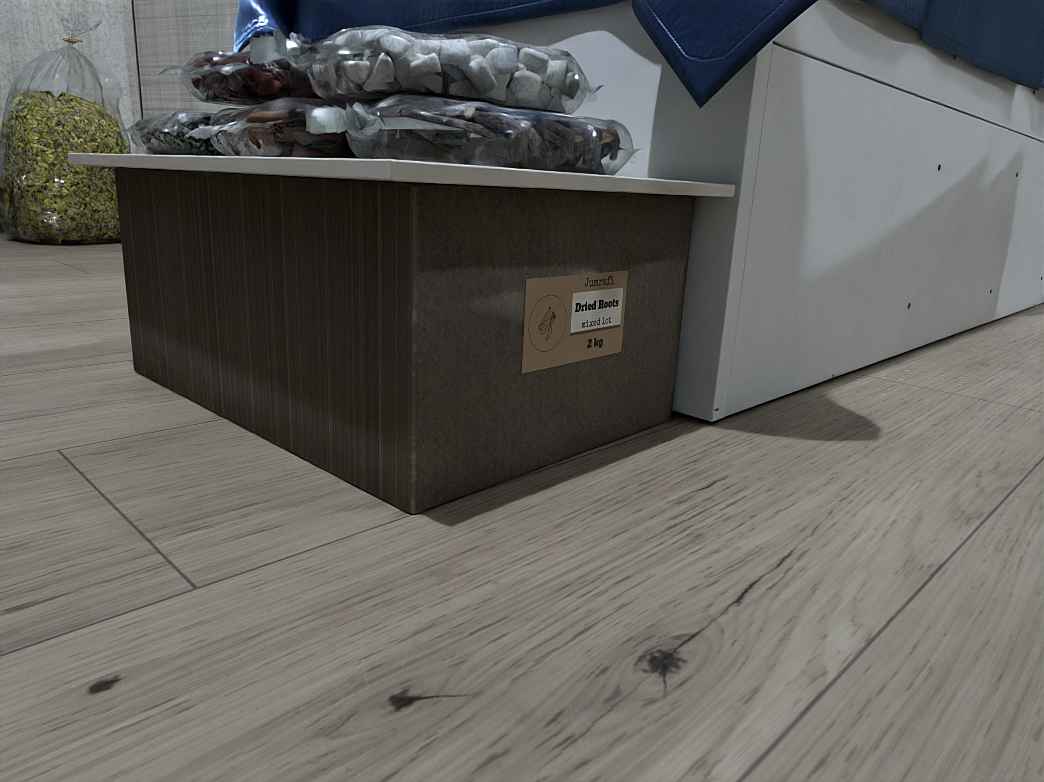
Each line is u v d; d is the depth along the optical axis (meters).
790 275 0.546
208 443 0.431
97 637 0.249
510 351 0.375
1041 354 0.825
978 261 0.911
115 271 1.115
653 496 0.387
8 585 0.277
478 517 0.352
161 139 0.485
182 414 0.479
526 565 0.310
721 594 0.295
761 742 0.216
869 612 0.287
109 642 0.247
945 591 0.306
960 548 0.345
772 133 0.481
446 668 0.242
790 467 0.439
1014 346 0.865
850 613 0.286
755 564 0.321
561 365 0.409
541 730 0.216
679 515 0.366
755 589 0.300
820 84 0.513
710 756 0.210
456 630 0.263
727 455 0.454
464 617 0.271
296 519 0.341
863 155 0.592
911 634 0.274
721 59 0.401
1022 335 0.945
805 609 0.287
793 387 0.595
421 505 0.352
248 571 0.295
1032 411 0.588
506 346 0.372
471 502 0.369
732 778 0.202
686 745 0.213
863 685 0.244
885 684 0.245
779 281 0.535
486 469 0.381
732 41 0.396
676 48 0.419
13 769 0.193
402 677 0.236
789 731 0.221
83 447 0.415
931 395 0.622
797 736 0.219
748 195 0.475
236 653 0.244
